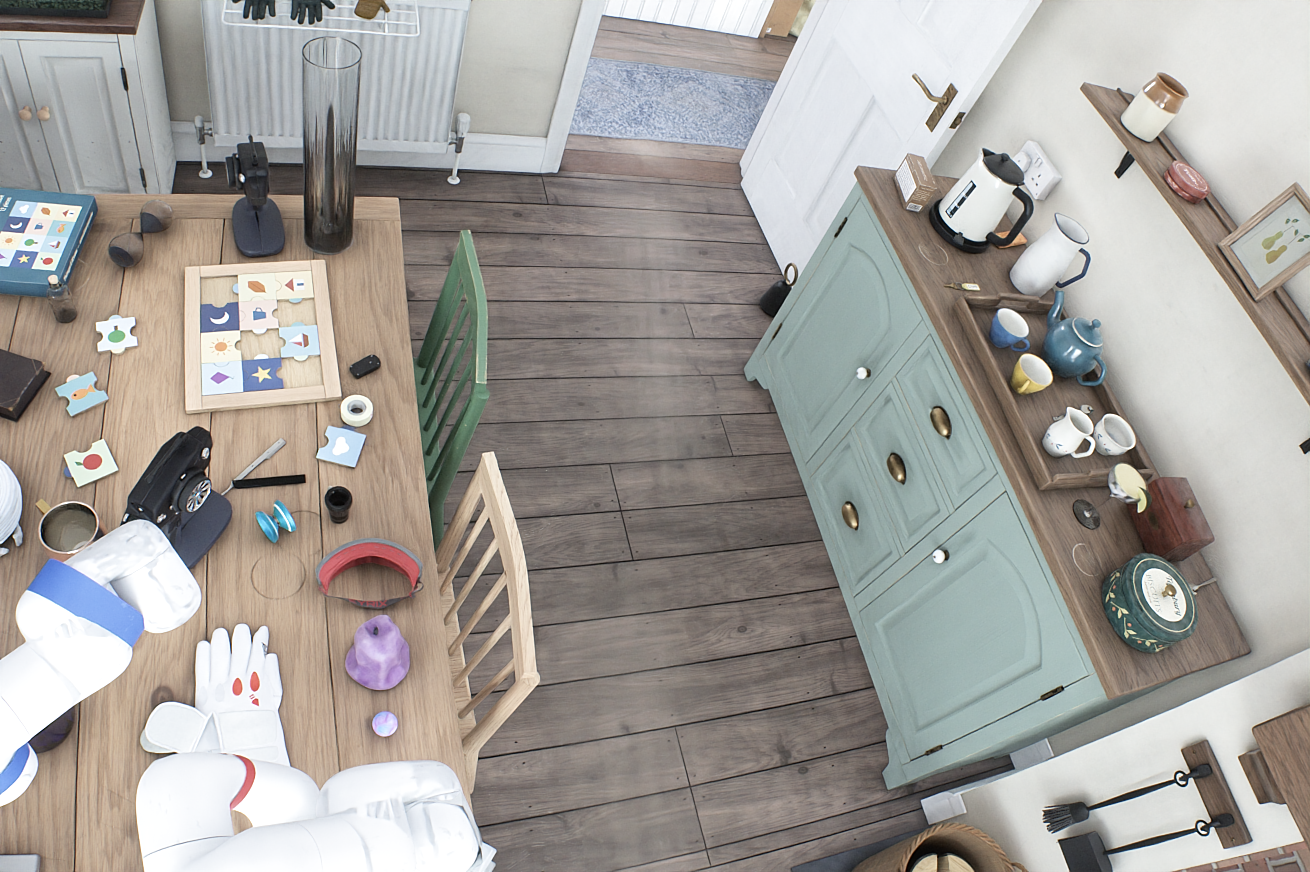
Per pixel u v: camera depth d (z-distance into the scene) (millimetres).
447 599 1650
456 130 2767
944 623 1970
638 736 2072
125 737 1078
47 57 1915
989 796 1973
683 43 3961
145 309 1458
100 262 1480
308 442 1420
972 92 2221
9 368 1271
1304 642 1567
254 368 1452
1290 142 1546
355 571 1323
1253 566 1677
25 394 1273
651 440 2589
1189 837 1454
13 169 2139
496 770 1921
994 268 2114
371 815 736
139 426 1334
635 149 3368
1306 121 1510
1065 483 1712
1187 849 1456
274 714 1153
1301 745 1125
